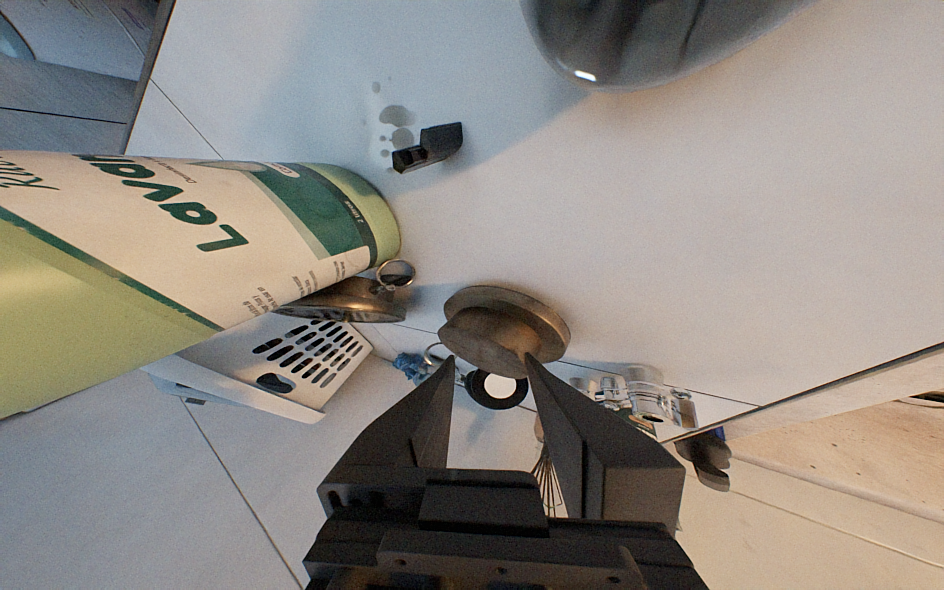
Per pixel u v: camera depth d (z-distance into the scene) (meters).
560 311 0.168
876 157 0.064
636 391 0.159
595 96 0.078
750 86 0.064
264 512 0.307
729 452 0.250
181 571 0.264
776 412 0.222
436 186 0.131
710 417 0.191
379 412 0.430
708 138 0.074
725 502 0.286
